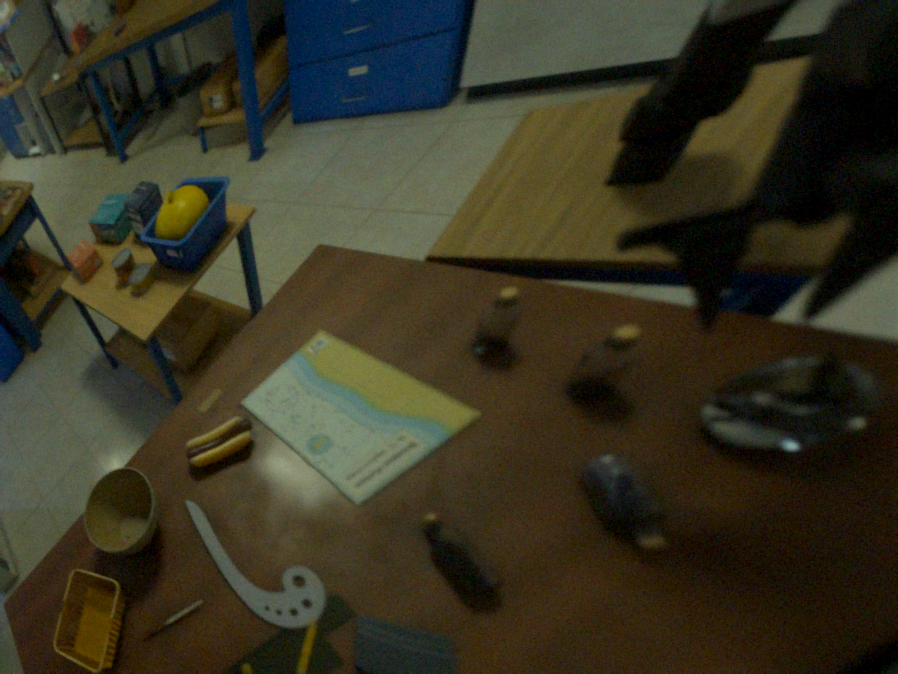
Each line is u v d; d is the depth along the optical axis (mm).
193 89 2712
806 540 356
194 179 1380
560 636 425
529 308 558
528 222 618
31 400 3008
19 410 3070
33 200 2731
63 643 866
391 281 705
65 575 944
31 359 3285
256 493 713
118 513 886
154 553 804
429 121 1697
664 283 517
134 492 854
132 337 2160
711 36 407
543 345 531
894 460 344
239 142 2562
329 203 1877
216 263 2238
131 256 1567
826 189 244
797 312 883
